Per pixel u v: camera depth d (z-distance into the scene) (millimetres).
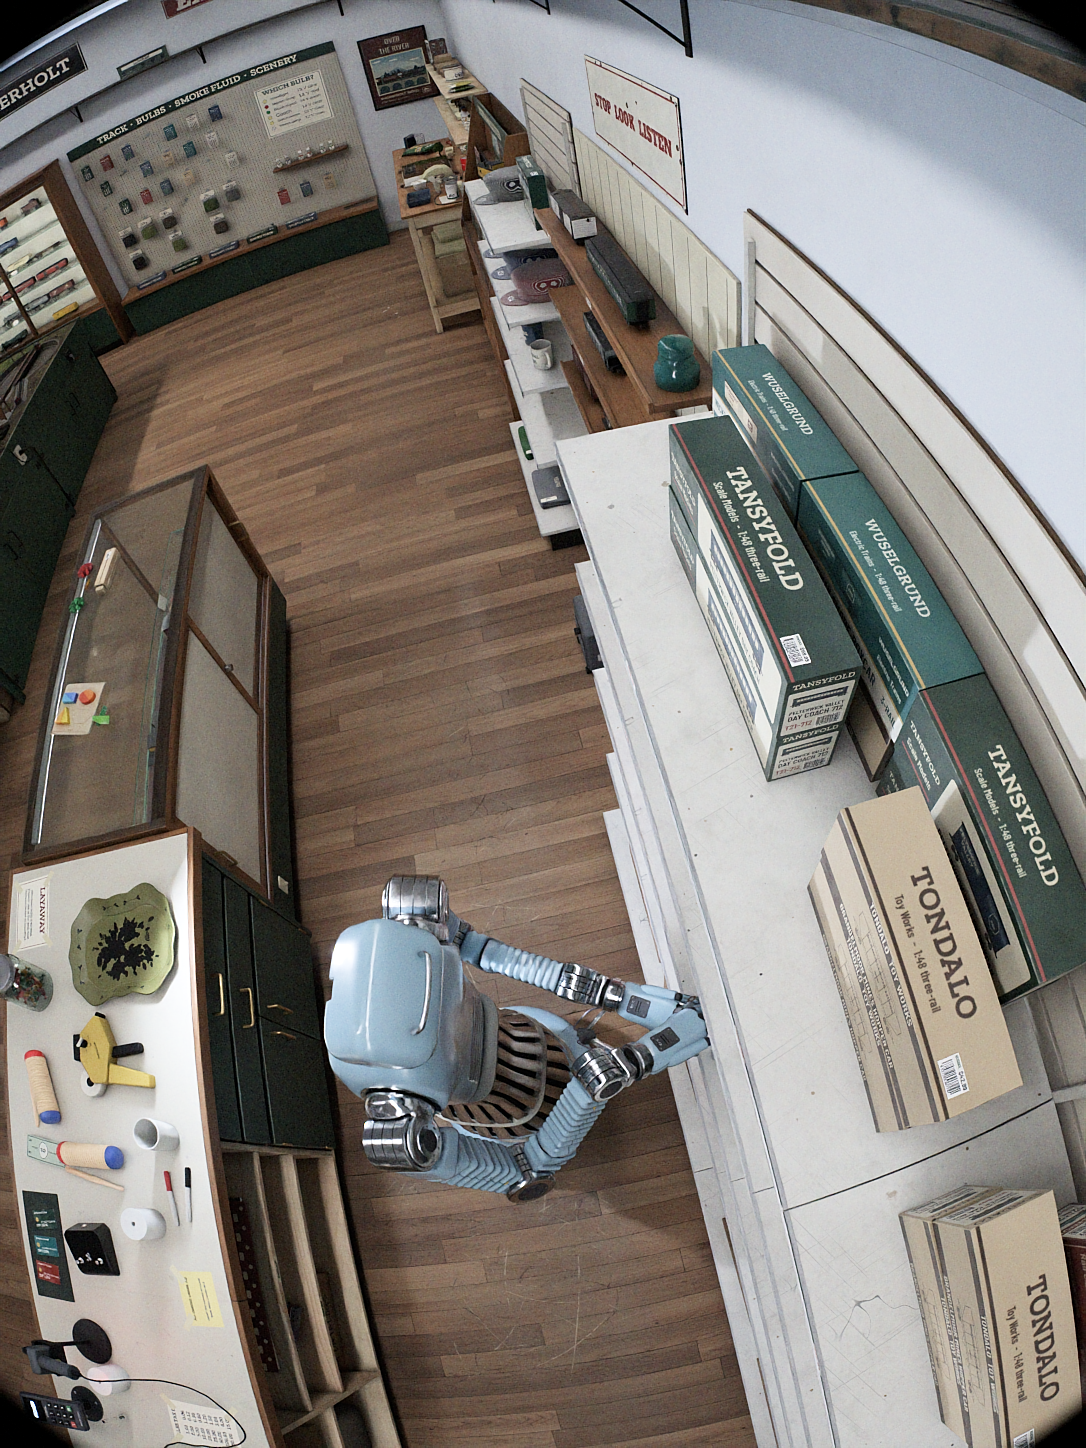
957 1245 486
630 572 1118
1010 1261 434
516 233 2161
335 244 5414
